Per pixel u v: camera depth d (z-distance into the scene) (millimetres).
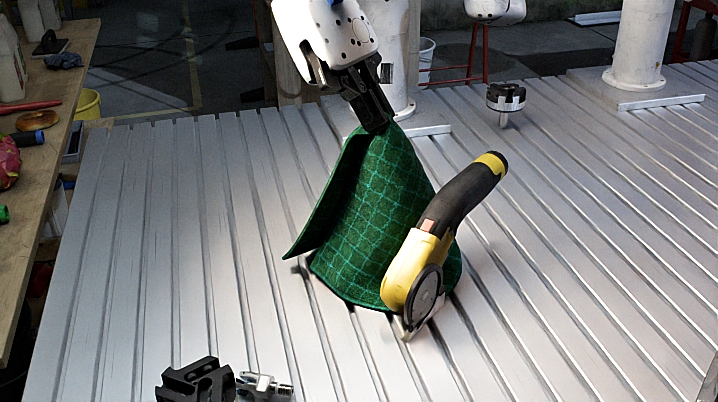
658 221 897
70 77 1903
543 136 1136
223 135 1166
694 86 1330
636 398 637
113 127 1208
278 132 1171
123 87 3535
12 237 1174
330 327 728
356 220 759
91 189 1007
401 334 720
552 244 856
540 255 835
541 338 704
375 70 717
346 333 719
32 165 1419
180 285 797
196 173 1046
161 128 1198
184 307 761
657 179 998
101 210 953
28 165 1420
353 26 694
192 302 769
